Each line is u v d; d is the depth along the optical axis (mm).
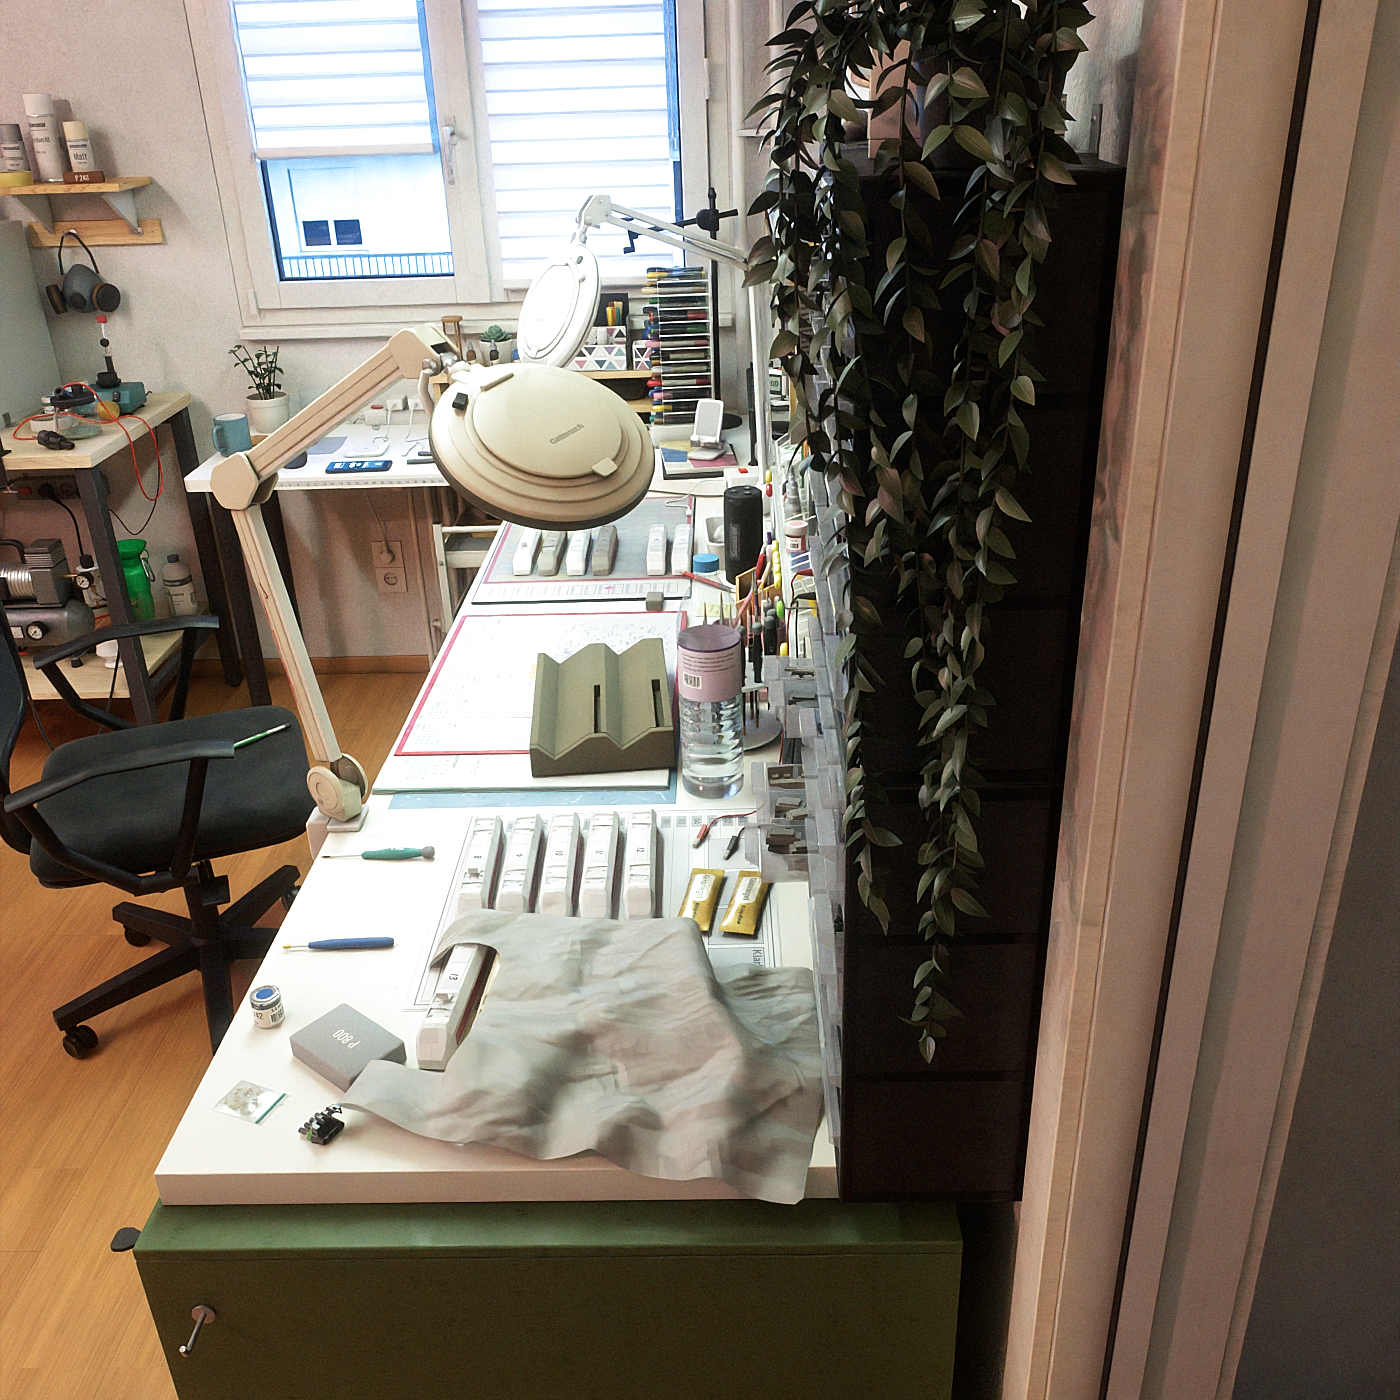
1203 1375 1073
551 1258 1146
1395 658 1038
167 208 3327
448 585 3187
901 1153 1095
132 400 3268
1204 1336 1053
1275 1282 1346
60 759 2420
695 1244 1137
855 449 832
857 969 1011
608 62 3126
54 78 3199
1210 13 645
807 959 1424
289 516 3682
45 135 3170
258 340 3469
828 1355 1195
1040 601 875
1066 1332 1053
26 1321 1898
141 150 3268
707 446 3065
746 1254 1140
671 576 2502
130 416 3206
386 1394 1227
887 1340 1185
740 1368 1204
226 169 3288
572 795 1776
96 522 3027
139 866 2167
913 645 868
